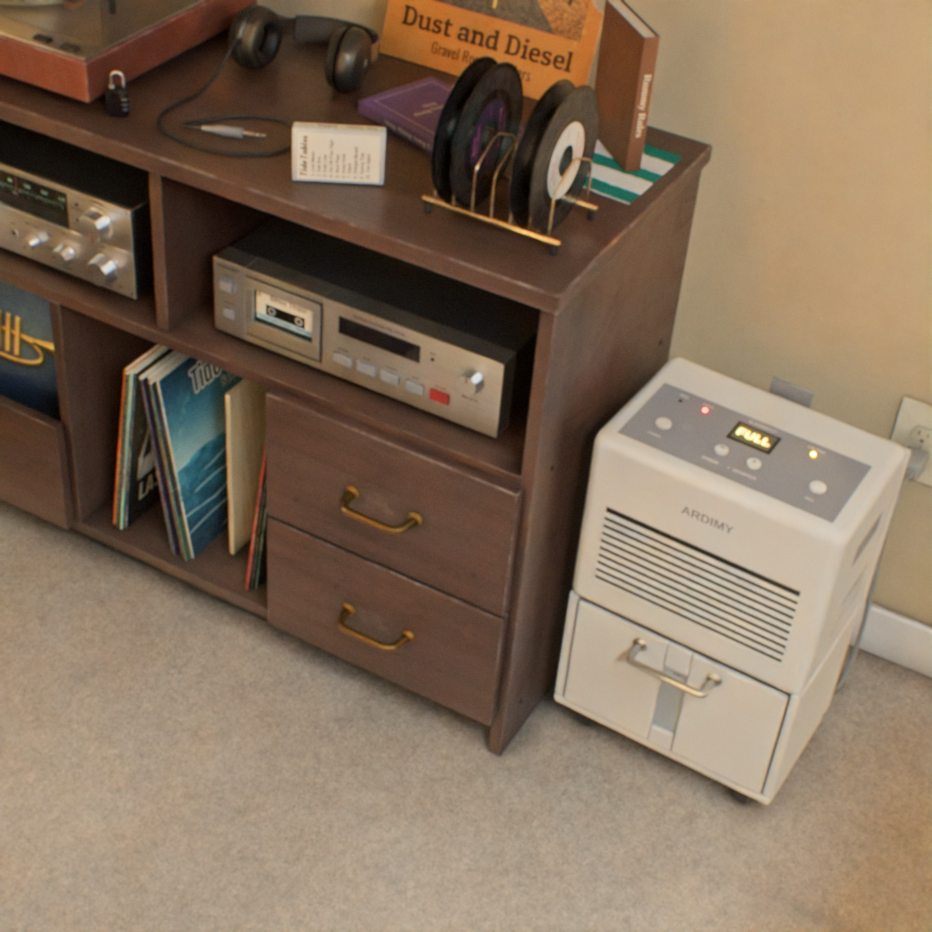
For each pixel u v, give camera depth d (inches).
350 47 79.95
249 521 94.41
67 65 77.11
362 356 78.71
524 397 78.95
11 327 95.79
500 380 75.08
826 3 76.70
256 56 82.34
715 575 77.12
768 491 74.18
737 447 76.73
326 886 79.67
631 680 84.24
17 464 94.22
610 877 81.44
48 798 82.66
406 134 78.23
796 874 82.42
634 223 73.65
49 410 96.90
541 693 90.51
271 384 80.69
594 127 71.87
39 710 87.44
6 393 98.15
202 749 86.17
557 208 71.34
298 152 73.34
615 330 78.23
